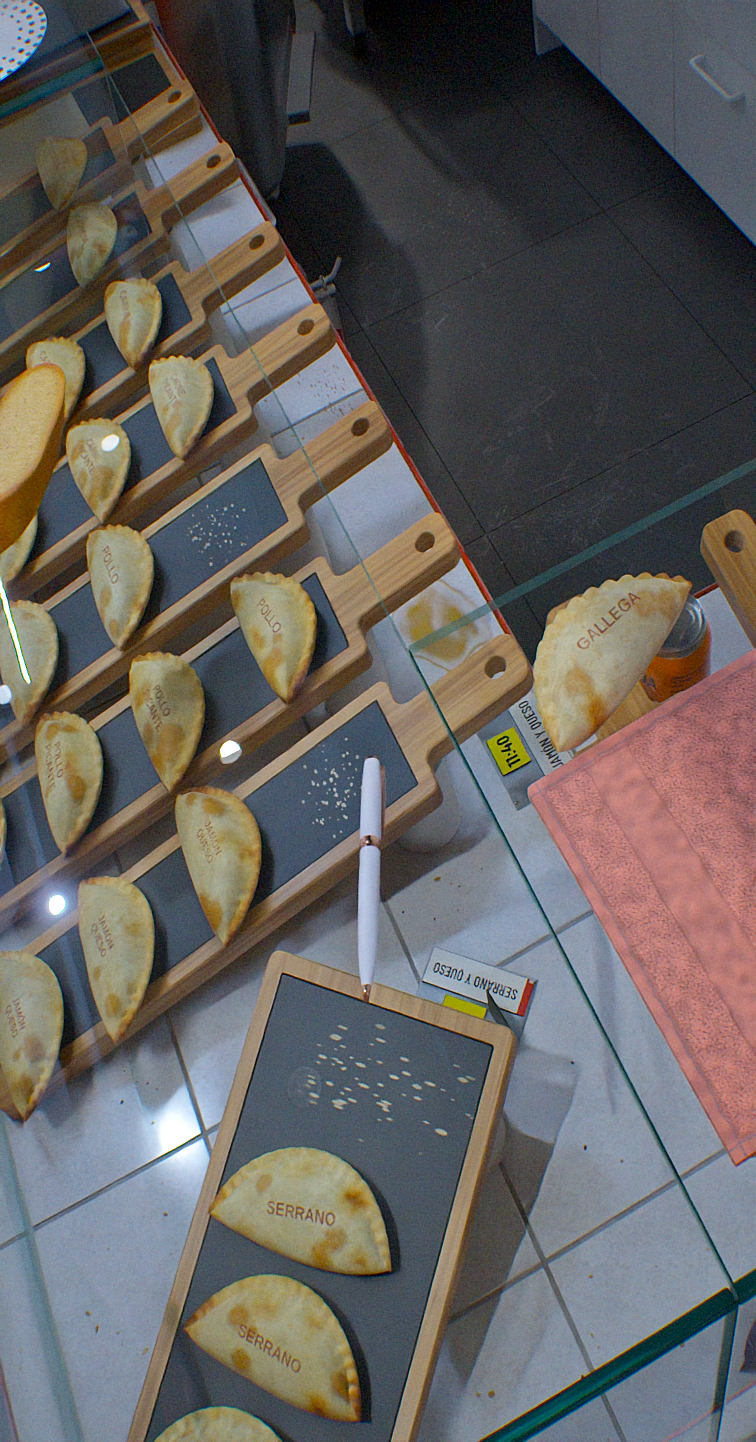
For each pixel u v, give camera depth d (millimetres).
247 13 2695
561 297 2932
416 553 1216
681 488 2589
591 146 3197
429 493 1412
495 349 2881
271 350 1403
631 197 3072
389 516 1405
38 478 1031
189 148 1826
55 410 1059
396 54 3552
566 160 3184
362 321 3003
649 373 2765
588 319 2881
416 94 3436
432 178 3235
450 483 2700
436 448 2757
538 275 2983
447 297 2996
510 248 3048
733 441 2629
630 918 768
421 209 3178
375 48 3586
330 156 3356
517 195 3145
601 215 3055
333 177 3306
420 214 3169
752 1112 697
